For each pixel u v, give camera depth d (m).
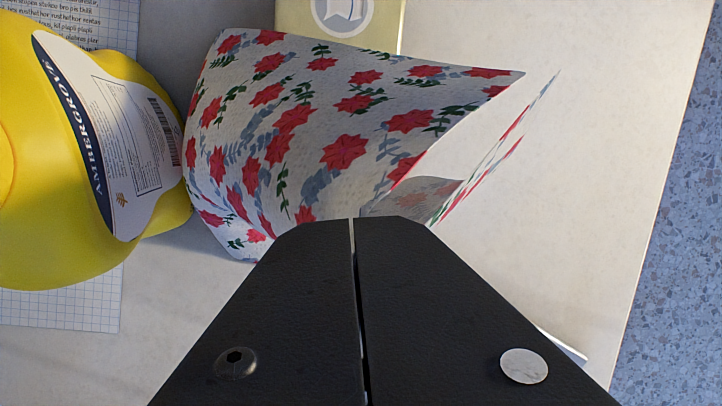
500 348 0.075
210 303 0.303
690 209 1.274
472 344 0.076
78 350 0.299
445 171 0.304
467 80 0.174
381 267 0.093
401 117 0.151
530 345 0.075
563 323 0.326
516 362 0.072
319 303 0.085
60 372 0.300
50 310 0.294
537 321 0.324
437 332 0.078
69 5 0.271
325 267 0.094
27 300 0.292
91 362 0.301
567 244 0.318
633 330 1.308
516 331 0.078
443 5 0.290
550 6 0.295
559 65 0.301
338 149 0.148
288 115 0.179
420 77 0.183
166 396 0.070
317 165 0.148
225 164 0.195
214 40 0.265
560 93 0.303
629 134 0.311
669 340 1.322
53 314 0.294
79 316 0.296
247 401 0.068
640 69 0.306
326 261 0.096
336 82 0.190
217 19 0.280
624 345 1.312
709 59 1.221
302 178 0.149
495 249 0.314
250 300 0.087
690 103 1.233
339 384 0.070
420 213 0.221
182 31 0.279
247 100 0.205
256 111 0.194
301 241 0.102
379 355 0.074
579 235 0.318
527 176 0.309
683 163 1.254
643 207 0.319
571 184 0.312
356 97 0.175
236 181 0.186
